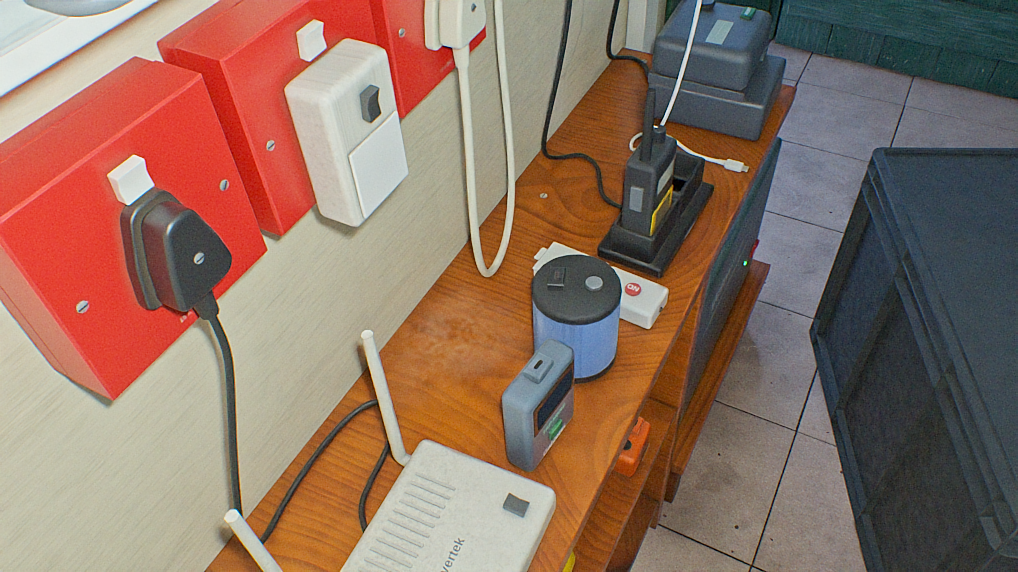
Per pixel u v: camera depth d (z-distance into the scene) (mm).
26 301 346
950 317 932
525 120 851
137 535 508
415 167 674
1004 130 1855
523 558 547
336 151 435
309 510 608
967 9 1823
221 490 574
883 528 1123
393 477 625
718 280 1021
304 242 567
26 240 319
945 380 928
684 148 889
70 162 330
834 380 1339
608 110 951
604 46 997
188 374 502
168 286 366
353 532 594
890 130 1873
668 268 768
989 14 1806
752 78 896
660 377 949
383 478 624
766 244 1630
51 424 419
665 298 721
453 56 575
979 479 860
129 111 354
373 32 480
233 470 478
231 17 409
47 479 428
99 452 456
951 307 950
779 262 1594
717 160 870
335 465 634
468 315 737
